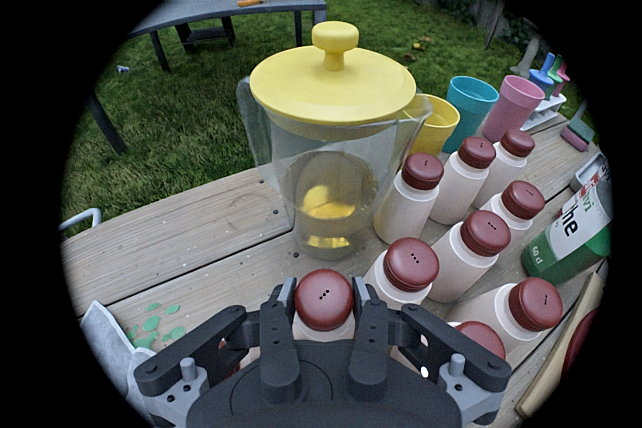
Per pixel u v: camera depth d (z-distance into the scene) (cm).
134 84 204.6
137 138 154.6
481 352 8.6
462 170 25.8
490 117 41.4
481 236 18.0
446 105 30.0
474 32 341.0
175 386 7.5
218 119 164.9
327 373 7.9
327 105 12.2
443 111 30.7
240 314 11.4
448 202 28.9
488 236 17.9
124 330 22.2
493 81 229.3
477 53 270.7
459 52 271.4
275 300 12.9
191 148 146.5
